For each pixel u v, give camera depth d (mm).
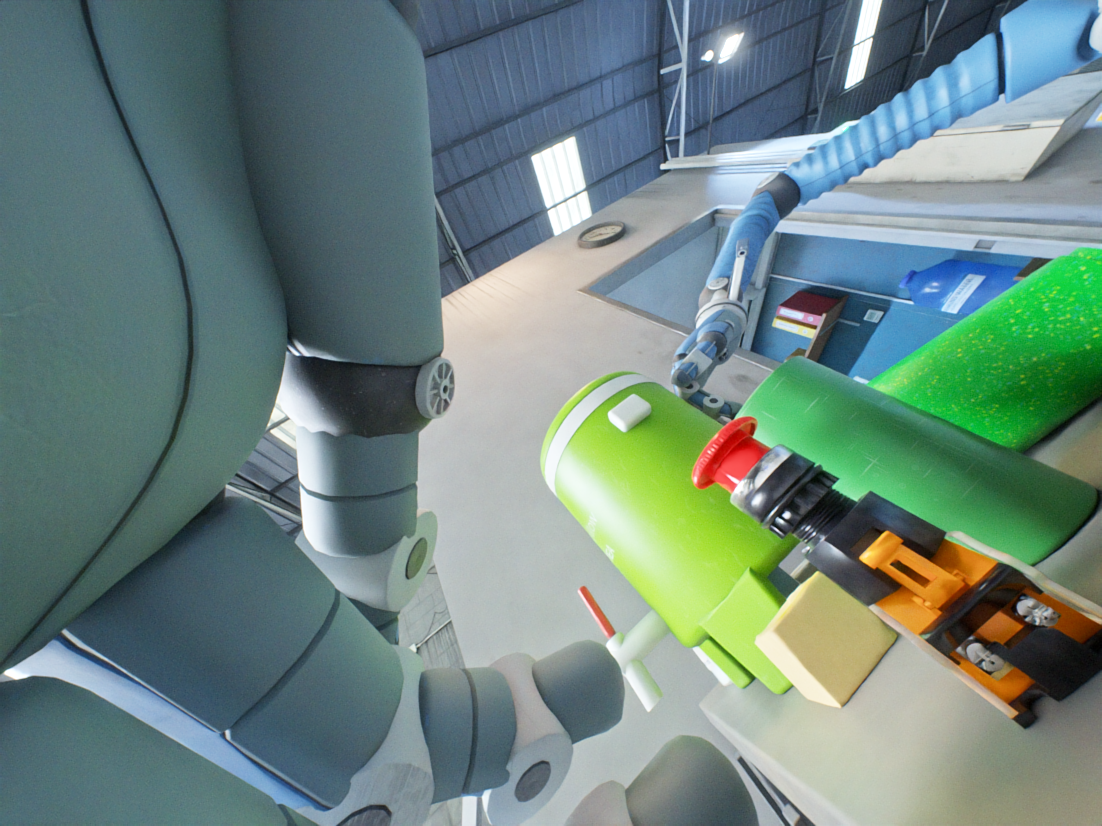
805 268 2388
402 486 78
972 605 69
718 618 220
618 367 1029
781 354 2974
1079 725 56
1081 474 116
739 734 200
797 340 2766
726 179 1903
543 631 588
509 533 742
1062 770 53
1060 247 895
